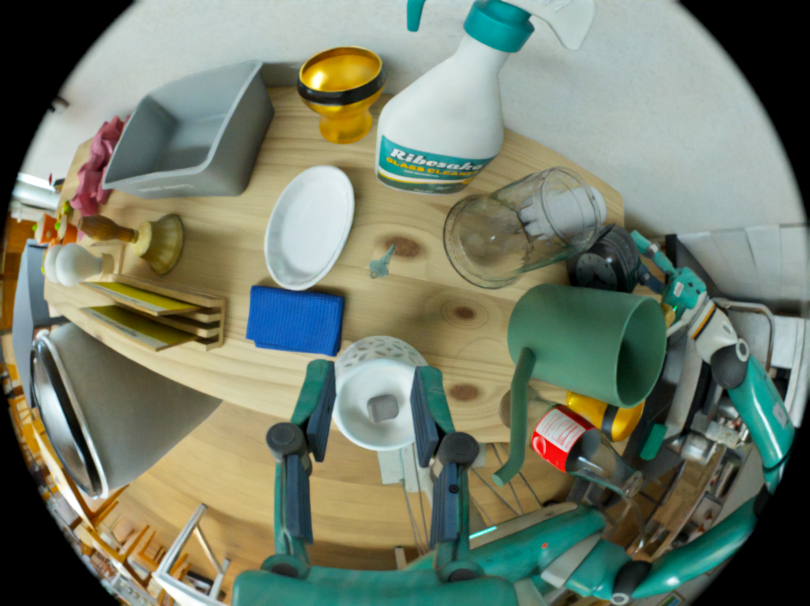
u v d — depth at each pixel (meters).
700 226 0.260
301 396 0.102
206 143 0.234
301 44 0.171
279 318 0.256
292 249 0.261
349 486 1.193
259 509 1.127
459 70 0.105
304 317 0.260
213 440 1.074
